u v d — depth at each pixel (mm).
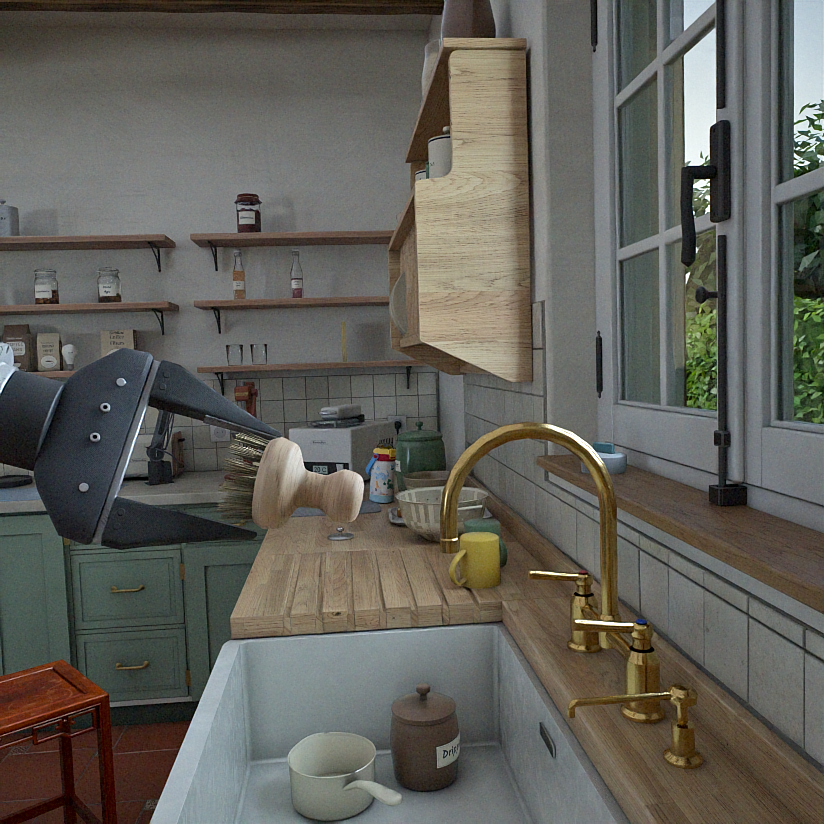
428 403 3458
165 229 3320
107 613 2845
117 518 488
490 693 1410
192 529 505
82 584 2833
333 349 3425
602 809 843
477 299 1714
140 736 2844
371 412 3436
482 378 2357
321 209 3378
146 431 3347
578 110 1607
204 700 1128
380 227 3408
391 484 2417
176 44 3273
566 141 1609
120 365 513
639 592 1161
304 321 3404
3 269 3267
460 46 1662
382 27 3327
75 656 2845
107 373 508
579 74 1603
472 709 1408
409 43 3367
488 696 1410
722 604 902
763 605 815
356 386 3422
